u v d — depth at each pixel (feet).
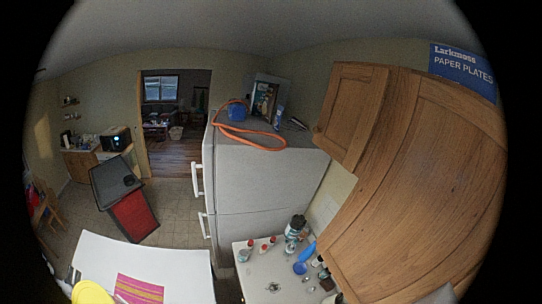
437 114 0.492
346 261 1.217
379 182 1.019
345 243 1.303
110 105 4.615
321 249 1.634
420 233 0.550
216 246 3.258
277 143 2.350
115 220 2.876
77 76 2.356
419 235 0.553
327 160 2.774
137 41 2.840
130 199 3.546
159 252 2.141
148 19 1.605
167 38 3.367
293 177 2.693
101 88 3.859
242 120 3.098
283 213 3.249
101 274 0.839
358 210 1.207
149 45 3.746
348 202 1.410
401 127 0.814
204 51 5.422
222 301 3.173
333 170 2.859
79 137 3.753
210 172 2.084
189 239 5.156
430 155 0.578
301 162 2.558
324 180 3.112
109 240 1.650
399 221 0.773
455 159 0.360
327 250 1.539
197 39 3.947
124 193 3.240
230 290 3.652
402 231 0.719
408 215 0.704
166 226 5.290
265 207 2.909
